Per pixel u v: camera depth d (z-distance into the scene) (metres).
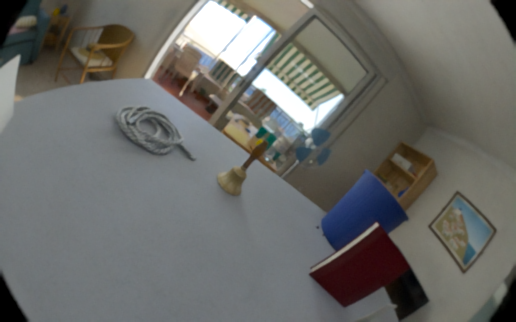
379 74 1.450
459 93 0.745
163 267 0.182
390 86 1.484
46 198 0.096
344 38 1.321
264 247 0.363
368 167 1.910
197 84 3.645
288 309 0.248
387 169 1.887
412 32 0.806
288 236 0.467
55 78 0.735
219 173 0.465
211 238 0.286
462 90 0.682
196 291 0.185
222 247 0.286
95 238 0.134
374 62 1.376
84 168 0.178
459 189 0.919
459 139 1.076
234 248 0.304
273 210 0.529
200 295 0.184
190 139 0.499
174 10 1.152
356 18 1.190
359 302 0.394
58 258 0.072
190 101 3.220
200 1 1.153
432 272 0.767
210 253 0.258
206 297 0.187
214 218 0.332
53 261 0.063
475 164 0.792
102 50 1.148
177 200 0.297
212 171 0.458
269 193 0.604
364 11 1.085
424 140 1.639
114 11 1.004
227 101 1.608
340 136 1.745
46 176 0.108
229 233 0.327
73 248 0.099
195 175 0.393
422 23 0.617
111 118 0.294
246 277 0.263
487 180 0.582
